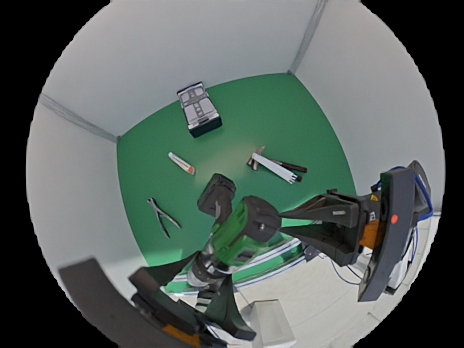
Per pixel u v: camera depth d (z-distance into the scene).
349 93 0.331
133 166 0.525
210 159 0.529
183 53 0.319
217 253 0.111
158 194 0.505
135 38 0.132
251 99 0.578
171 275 0.072
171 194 0.506
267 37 0.331
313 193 0.506
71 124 0.154
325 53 0.300
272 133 0.548
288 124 0.557
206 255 0.125
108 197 0.393
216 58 0.413
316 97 0.569
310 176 0.518
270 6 0.142
